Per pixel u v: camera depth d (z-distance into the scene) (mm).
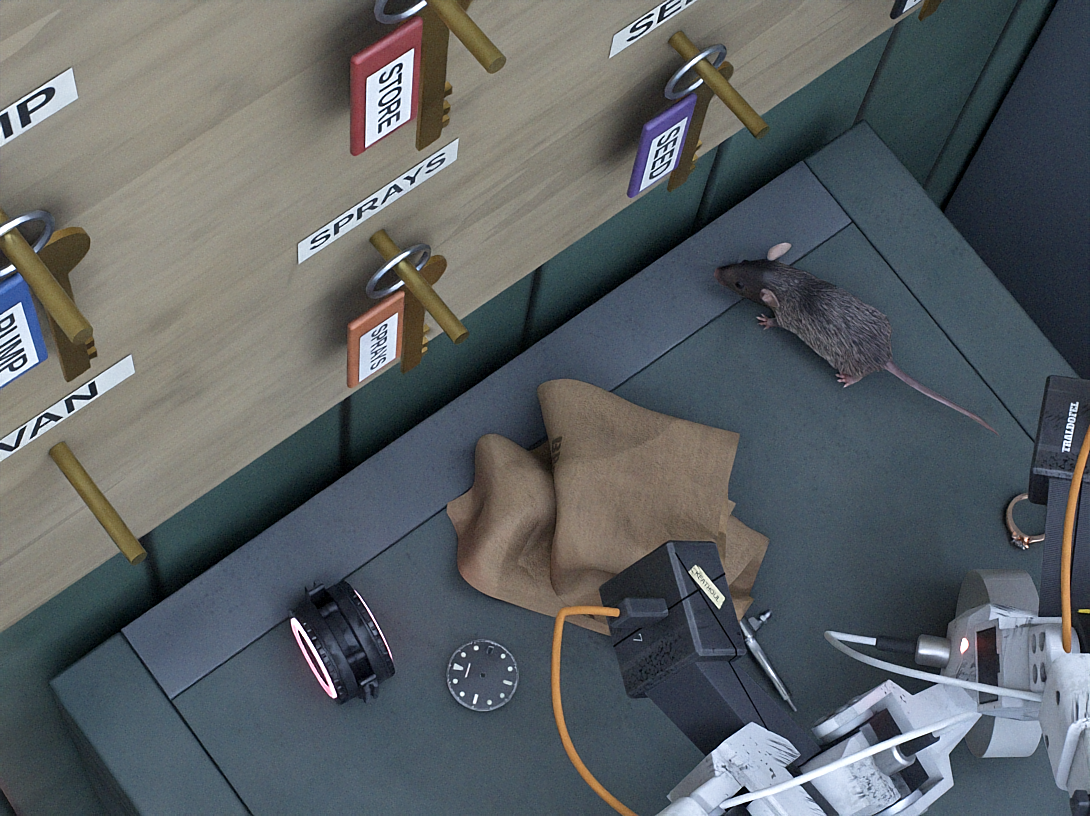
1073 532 946
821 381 1125
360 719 1066
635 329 1127
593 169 944
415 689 1072
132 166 685
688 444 1076
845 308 1096
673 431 1079
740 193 1193
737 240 1143
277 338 872
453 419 1108
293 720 1064
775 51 969
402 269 844
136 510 927
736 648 915
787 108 1128
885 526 1107
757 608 1092
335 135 758
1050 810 1074
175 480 928
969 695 950
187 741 1058
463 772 1062
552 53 818
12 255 634
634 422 1076
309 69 707
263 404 921
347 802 1055
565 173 927
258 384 899
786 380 1124
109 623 1108
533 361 1119
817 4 955
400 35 685
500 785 1062
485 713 1070
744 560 1084
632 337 1125
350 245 844
